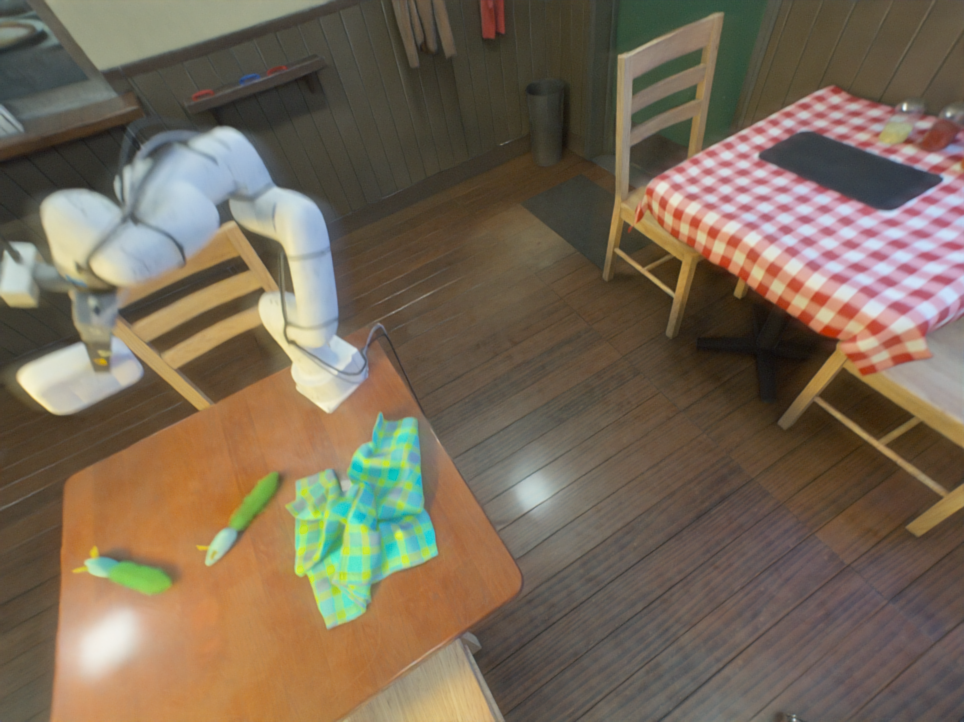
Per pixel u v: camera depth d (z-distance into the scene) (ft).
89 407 7.199
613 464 5.515
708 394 5.897
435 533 2.812
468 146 9.122
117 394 7.287
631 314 6.853
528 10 8.047
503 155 9.664
